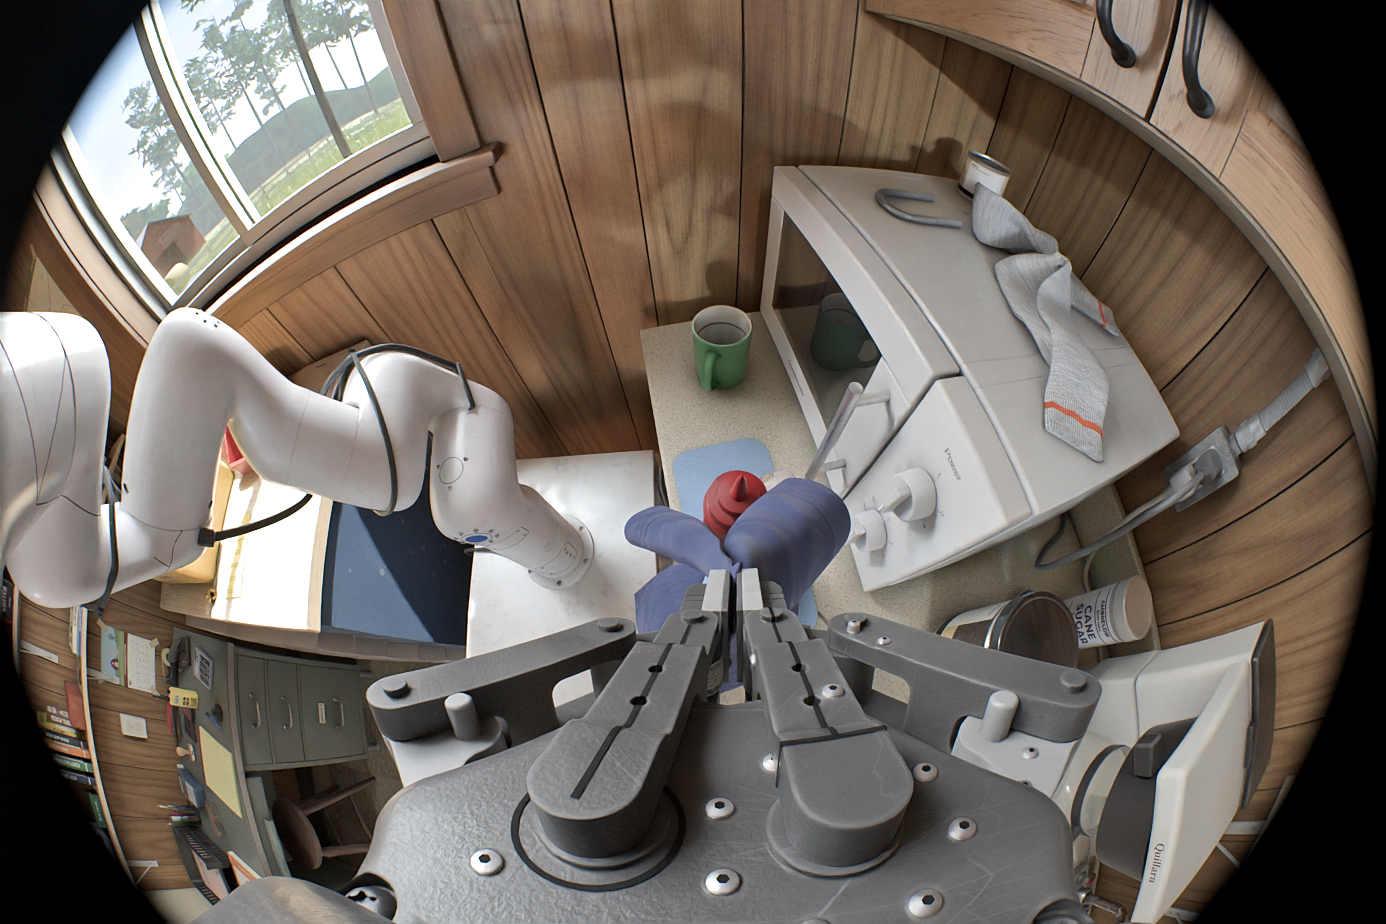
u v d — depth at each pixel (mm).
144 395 80
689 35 288
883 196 339
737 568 122
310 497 247
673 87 351
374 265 461
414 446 298
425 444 323
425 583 649
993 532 195
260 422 178
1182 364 203
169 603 320
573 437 1018
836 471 443
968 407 222
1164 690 136
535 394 837
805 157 456
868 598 416
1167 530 245
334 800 687
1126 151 168
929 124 389
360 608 455
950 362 240
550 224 500
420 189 357
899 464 302
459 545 815
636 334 740
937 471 250
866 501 376
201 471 126
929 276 283
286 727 619
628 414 973
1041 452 200
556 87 324
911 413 281
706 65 327
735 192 504
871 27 264
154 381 84
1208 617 149
